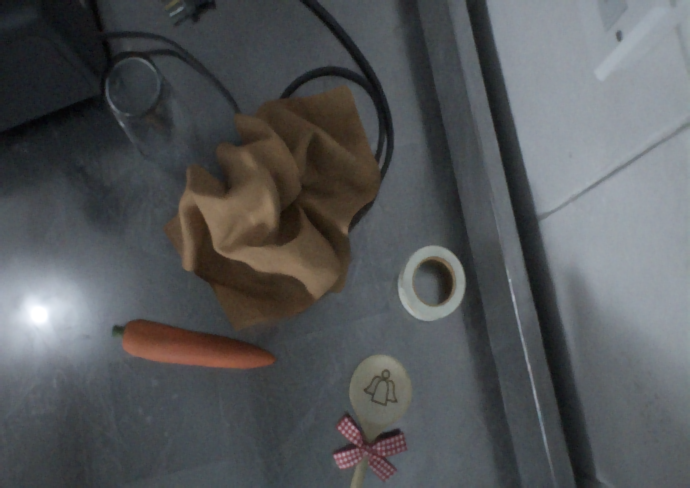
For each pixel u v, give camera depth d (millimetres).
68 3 551
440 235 617
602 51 325
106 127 624
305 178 614
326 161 590
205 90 631
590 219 427
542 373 502
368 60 640
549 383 501
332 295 607
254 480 582
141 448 583
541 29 450
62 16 523
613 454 460
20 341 594
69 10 547
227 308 557
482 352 603
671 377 362
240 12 643
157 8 642
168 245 609
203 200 535
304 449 587
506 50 524
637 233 370
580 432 516
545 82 460
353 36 643
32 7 485
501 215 519
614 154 381
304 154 572
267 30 641
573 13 399
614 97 369
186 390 592
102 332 597
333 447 588
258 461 584
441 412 595
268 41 640
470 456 590
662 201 338
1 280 601
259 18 643
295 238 550
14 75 536
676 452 372
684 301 335
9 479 577
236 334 600
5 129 606
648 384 390
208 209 537
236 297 570
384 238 616
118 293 602
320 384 595
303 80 631
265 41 640
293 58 638
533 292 566
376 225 617
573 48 408
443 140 630
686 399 350
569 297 487
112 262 606
